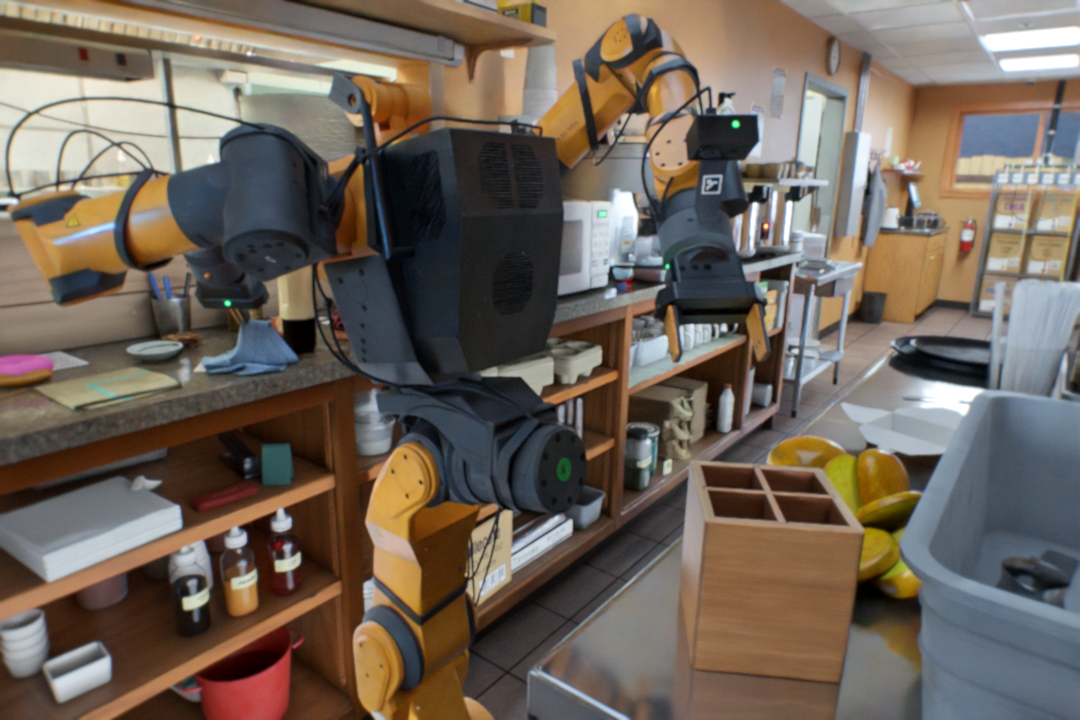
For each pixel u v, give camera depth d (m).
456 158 0.763
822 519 0.621
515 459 0.856
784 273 3.669
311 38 1.721
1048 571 0.642
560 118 1.039
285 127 1.738
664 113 0.865
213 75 4.425
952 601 0.449
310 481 1.421
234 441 1.481
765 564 0.571
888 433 1.086
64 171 3.792
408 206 0.819
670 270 0.782
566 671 0.600
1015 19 4.399
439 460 0.923
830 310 6.239
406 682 1.067
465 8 1.735
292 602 1.440
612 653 0.624
